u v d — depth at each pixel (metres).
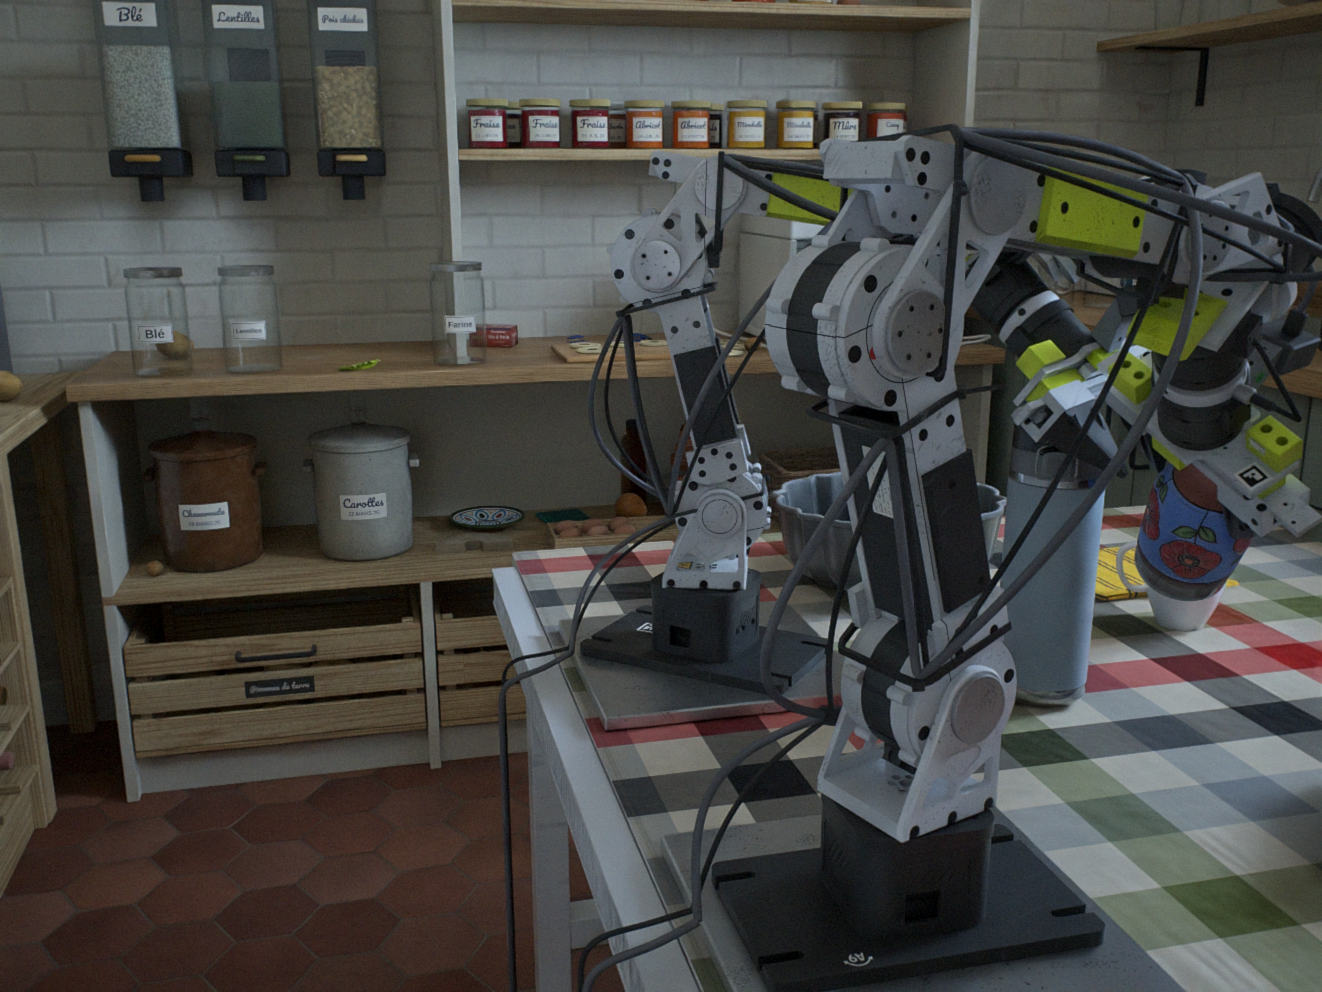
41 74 2.415
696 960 0.737
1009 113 2.894
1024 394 0.995
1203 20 2.840
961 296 0.628
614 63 2.659
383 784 2.452
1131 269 0.753
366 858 2.186
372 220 2.624
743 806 0.916
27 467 2.587
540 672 1.172
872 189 0.664
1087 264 0.777
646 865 0.846
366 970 1.878
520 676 1.128
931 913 0.735
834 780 0.747
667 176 1.040
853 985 0.692
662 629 1.146
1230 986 0.712
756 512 1.106
